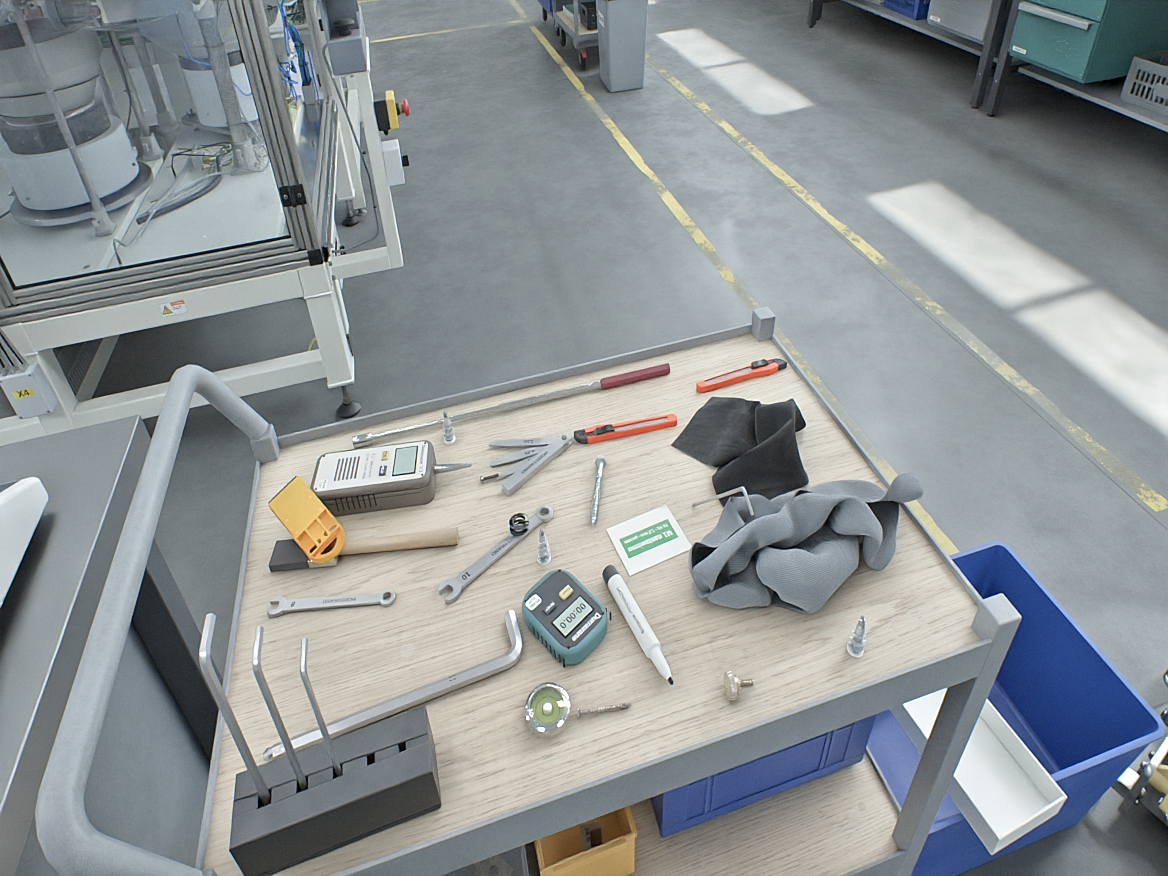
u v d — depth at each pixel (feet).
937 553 2.279
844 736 2.749
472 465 2.696
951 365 7.732
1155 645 5.203
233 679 2.086
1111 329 8.051
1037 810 3.514
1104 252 9.286
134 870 1.461
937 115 13.184
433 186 12.059
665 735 1.894
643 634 2.064
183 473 7.139
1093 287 8.698
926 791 2.438
